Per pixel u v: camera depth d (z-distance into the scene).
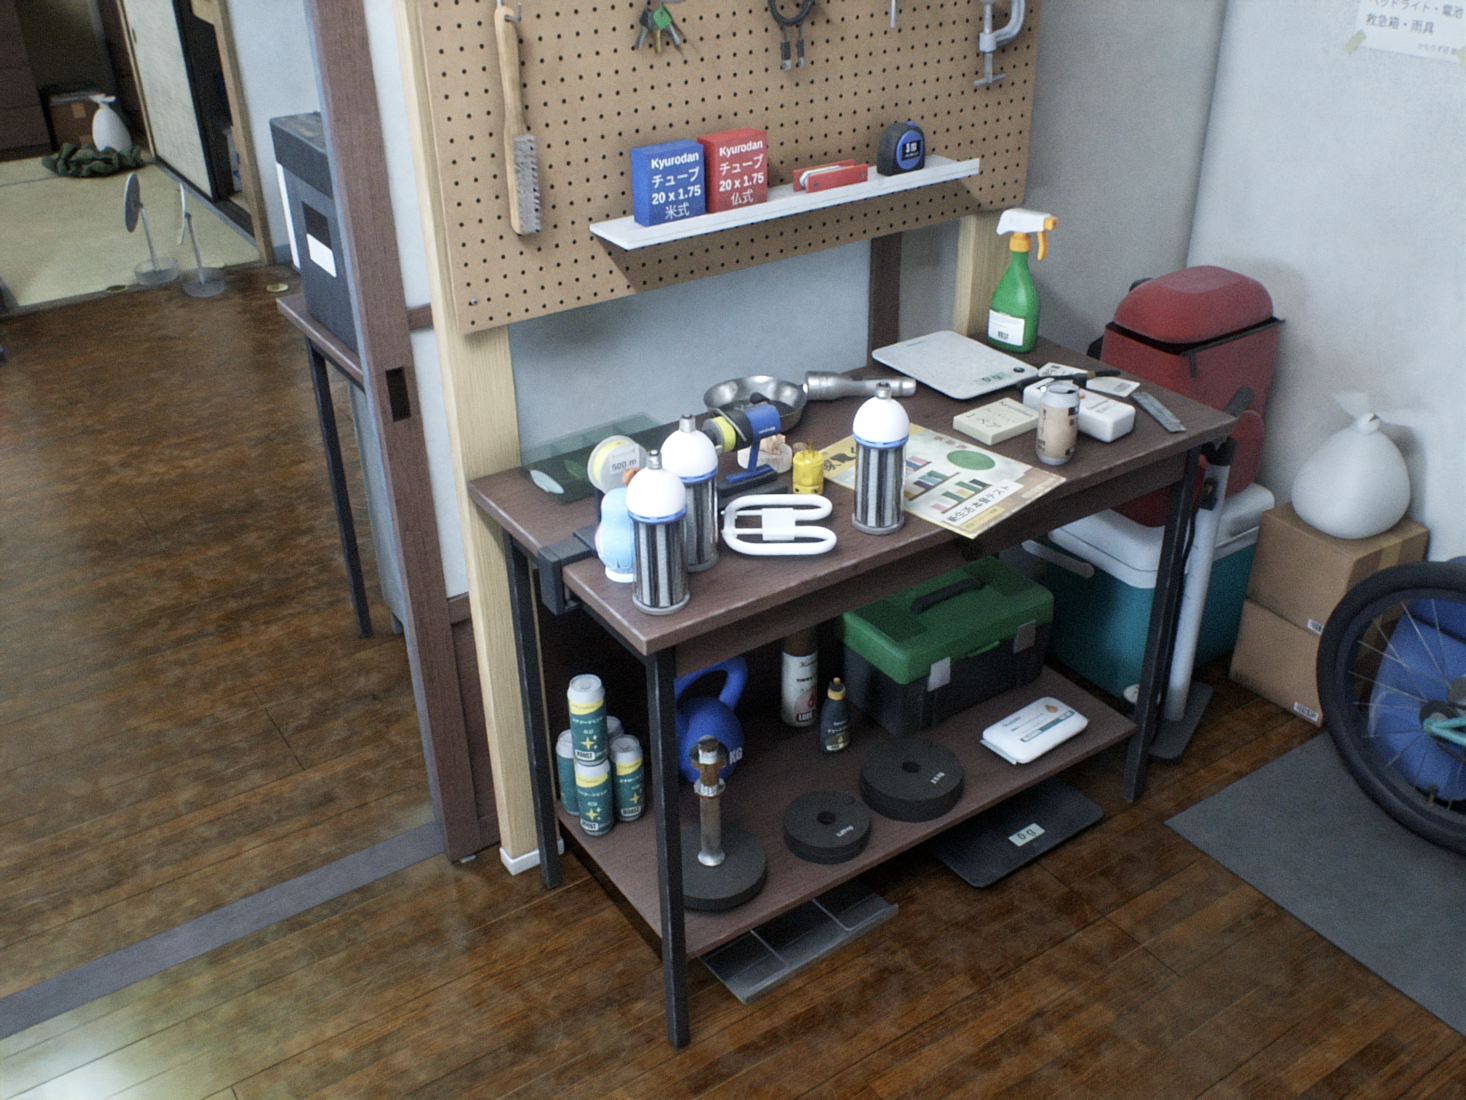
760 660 2.492
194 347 4.243
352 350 2.287
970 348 2.209
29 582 3.057
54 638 2.863
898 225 2.104
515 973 2.066
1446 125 2.243
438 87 1.618
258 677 2.733
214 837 2.333
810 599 1.712
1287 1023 1.966
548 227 1.773
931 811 2.098
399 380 1.867
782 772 2.210
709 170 1.809
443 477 1.968
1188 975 2.045
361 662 2.773
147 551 3.168
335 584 3.032
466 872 2.253
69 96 6.254
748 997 2.002
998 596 2.336
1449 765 2.257
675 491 1.516
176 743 2.555
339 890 2.221
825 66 1.909
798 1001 2.013
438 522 1.994
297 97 4.724
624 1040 1.957
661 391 2.121
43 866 2.279
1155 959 2.072
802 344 2.241
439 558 2.006
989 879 2.188
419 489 1.940
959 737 2.281
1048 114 2.375
